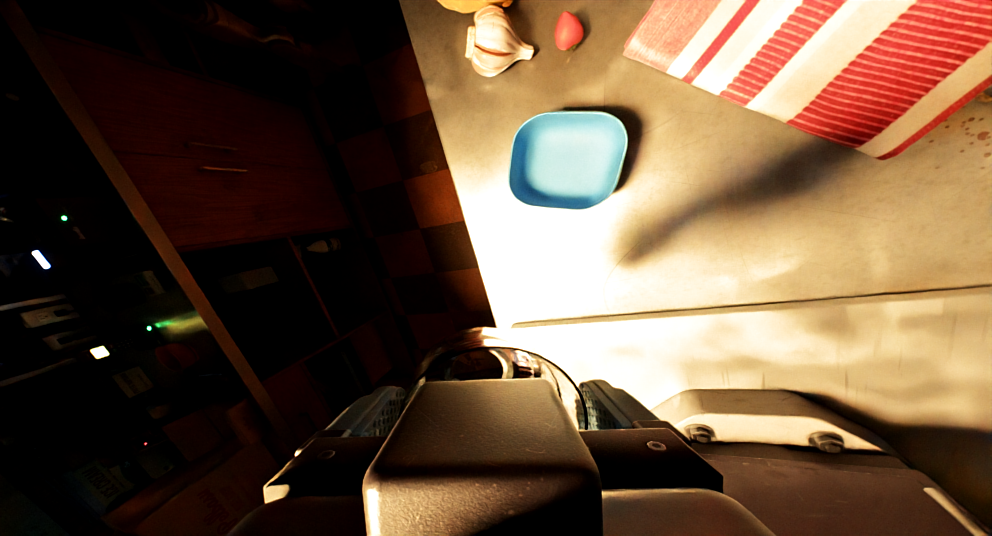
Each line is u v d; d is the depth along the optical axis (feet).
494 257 1.251
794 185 0.866
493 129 1.054
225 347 3.198
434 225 5.144
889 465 0.853
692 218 0.977
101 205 2.658
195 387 3.761
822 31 0.715
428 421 0.173
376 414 0.352
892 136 0.736
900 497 0.756
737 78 0.781
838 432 0.906
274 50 3.522
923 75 0.690
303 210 4.437
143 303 3.308
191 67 3.504
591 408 0.394
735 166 0.890
